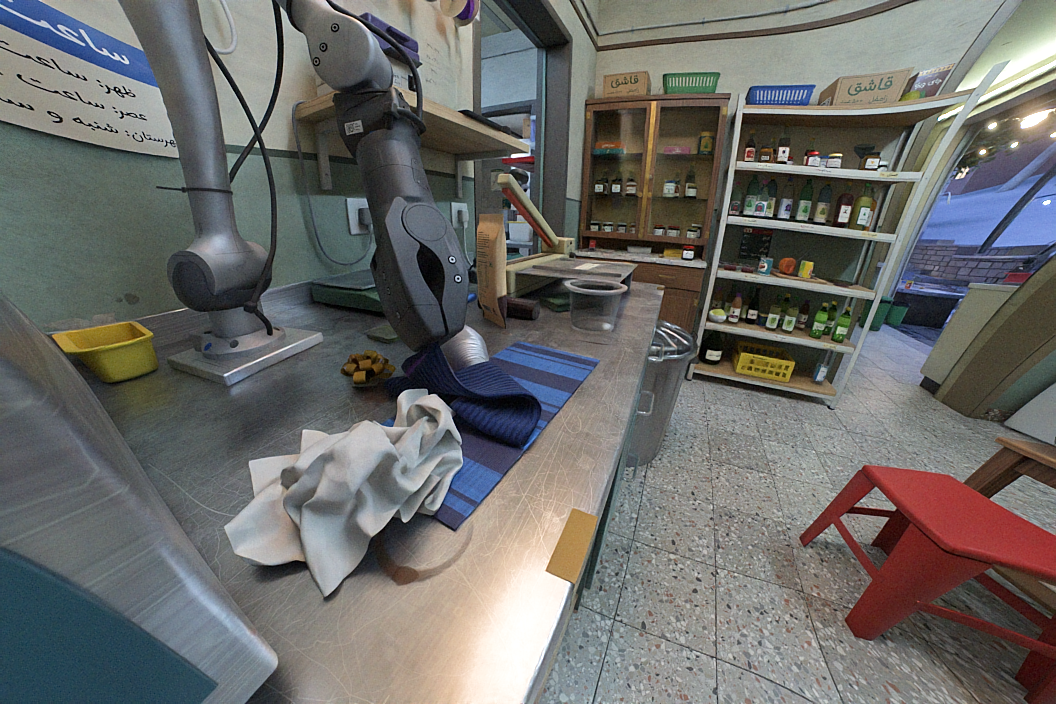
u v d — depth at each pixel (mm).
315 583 132
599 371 370
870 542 964
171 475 188
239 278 337
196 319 445
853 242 1716
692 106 1684
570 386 331
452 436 221
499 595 140
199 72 257
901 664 672
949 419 1680
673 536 1071
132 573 60
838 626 739
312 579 139
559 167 1829
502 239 449
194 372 322
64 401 56
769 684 638
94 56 318
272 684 99
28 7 296
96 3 320
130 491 59
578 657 724
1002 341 1611
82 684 57
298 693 97
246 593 127
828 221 1747
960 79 1309
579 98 1835
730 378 2074
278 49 328
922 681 652
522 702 100
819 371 1877
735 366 2102
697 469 1391
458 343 335
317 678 102
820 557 934
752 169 1610
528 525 179
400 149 276
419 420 203
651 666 695
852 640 709
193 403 273
